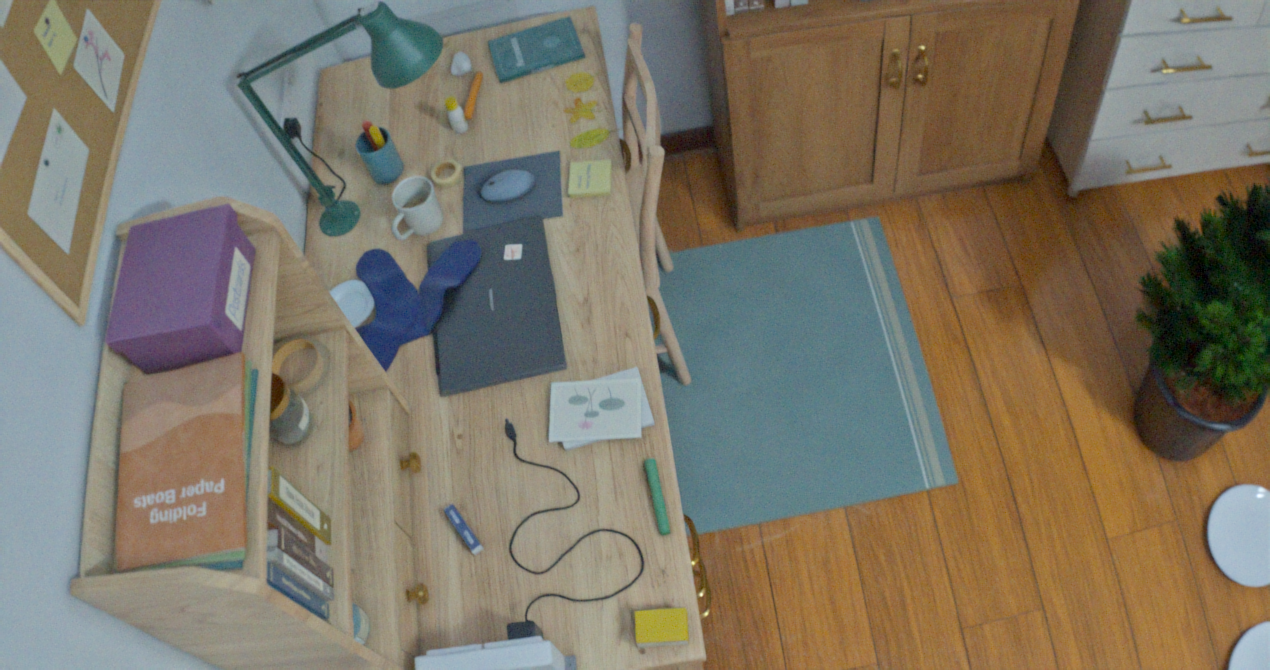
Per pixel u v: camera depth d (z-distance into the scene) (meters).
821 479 2.305
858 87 2.217
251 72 1.566
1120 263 2.461
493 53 2.060
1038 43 2.128
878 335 2.462
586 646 1.450
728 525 2.285
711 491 2.332
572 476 1.586
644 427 1.608
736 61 2.097
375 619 1.407
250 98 1.599
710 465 2.363
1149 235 2.488
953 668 2.046
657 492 1.535
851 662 2.092
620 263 1.768
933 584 2.146
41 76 1.015
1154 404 2.073
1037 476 2.225
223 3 1.629
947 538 2.192
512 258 1.781
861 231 2.617
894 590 2.155
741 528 2.282
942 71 2.192
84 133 1.113
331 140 2.029
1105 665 1.982
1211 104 2.181
